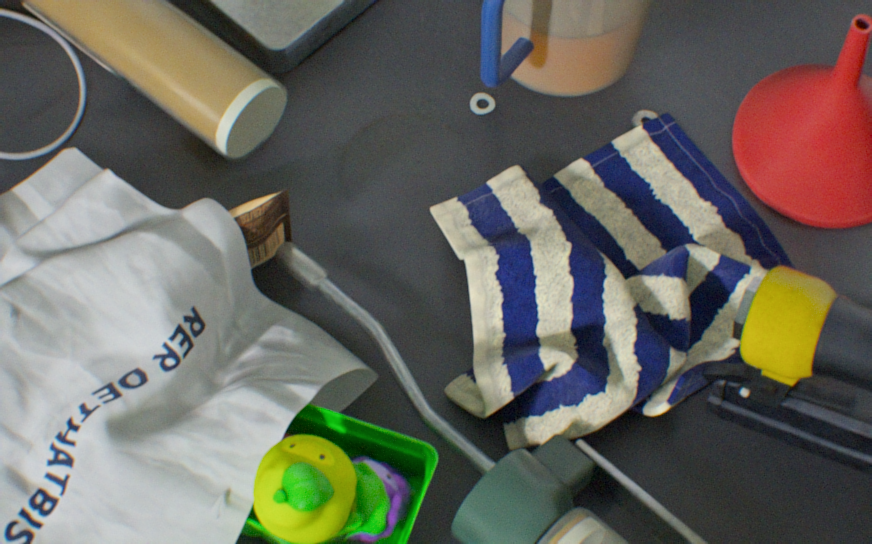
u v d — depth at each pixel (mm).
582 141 1311
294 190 1289
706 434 1213
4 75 1327
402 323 1245
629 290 1219
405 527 1135
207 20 1344
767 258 1266
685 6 1365
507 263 1218
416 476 1160
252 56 1329
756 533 1183
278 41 1339
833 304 1097
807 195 1275
